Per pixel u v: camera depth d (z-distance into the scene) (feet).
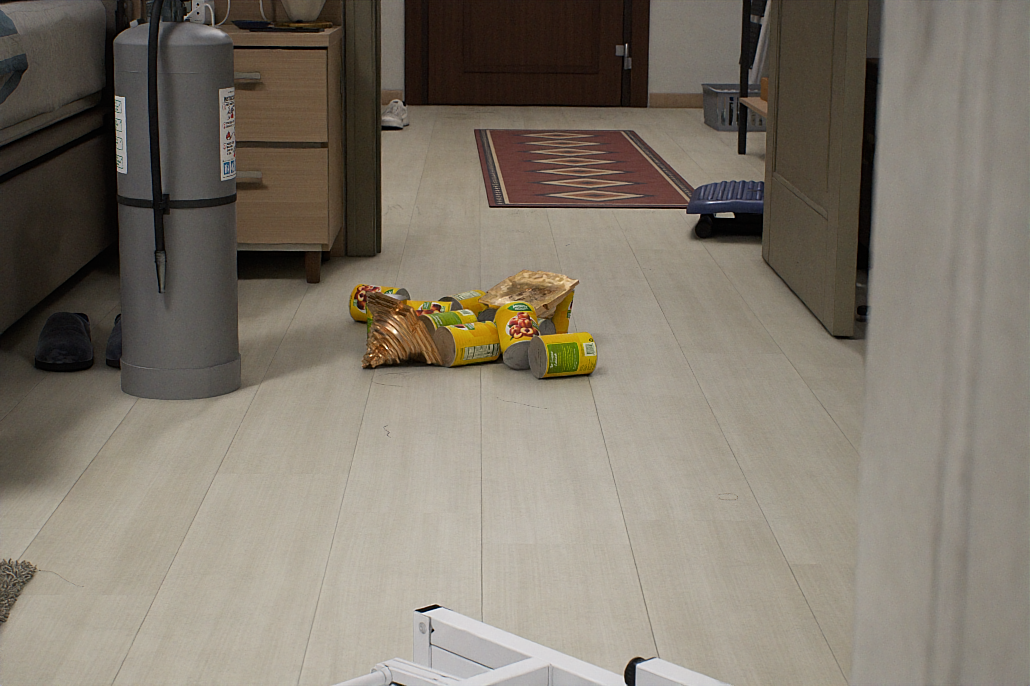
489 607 7.474
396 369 11.614
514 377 11.437
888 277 2.067
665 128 27.057
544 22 30.133
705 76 30.408
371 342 11.598
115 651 6.967
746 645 7.100
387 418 10.418
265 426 10.216
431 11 30.092
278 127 14.121
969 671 1.808
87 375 11.359
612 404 10.794
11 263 11.728
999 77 1.720
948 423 1.828
